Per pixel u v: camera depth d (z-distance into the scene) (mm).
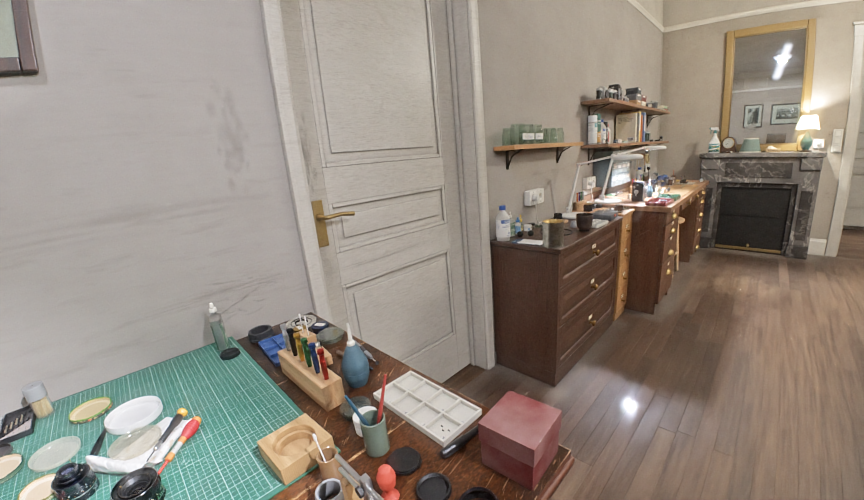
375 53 1317
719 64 3421
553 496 1193
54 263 685
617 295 2323
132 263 795
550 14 1960
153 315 840
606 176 2482
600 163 2623
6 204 611
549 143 1891
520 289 1780
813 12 2759
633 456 1315
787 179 3101
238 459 534
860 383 1471
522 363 1897
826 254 3164
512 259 1767
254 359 843
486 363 1977
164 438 571
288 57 1086
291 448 549
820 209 3132
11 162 608
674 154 3961
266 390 712
